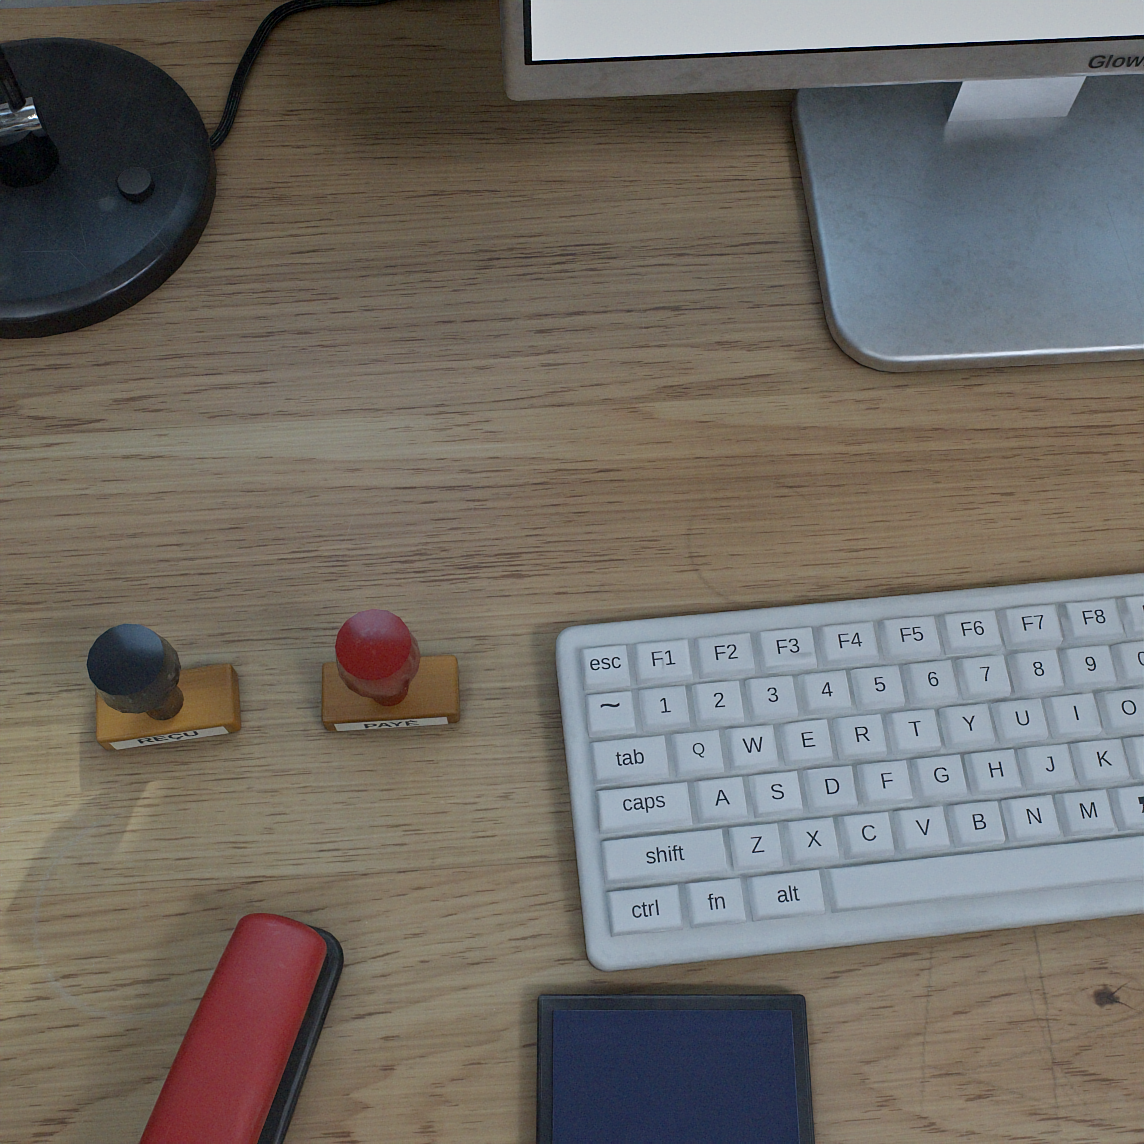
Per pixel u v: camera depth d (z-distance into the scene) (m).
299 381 0.605
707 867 0.501
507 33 0.484
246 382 0.604
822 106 0.658
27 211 0.614
